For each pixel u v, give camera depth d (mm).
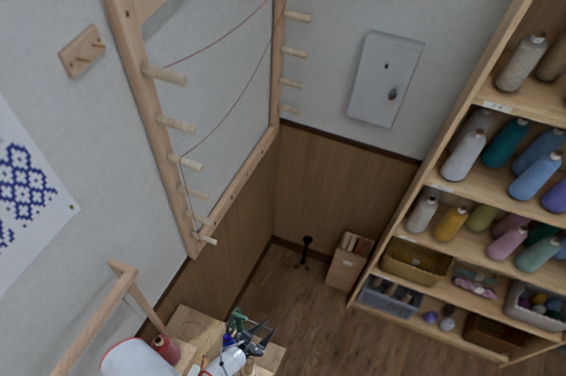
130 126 732
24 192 571
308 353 2102
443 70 1133
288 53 1177
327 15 1138
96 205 736
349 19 1122
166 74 636
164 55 738
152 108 722
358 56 1203
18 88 499
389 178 1572
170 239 1089
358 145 1490
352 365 2071
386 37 1101
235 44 972
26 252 623
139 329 1141
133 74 650
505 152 1148
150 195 897
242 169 1346
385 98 1230
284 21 1117
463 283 1674
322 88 1351
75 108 596
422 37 1082
